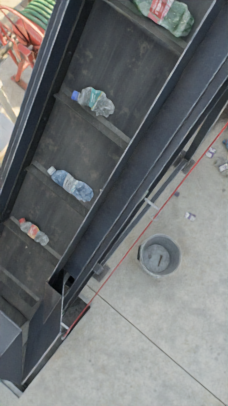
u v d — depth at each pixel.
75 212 1.855
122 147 1.503
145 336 2.612
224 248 2.733
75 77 1.534
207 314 2.640
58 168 1.784
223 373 2.565
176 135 1.423
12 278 2.320
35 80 1.594
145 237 2.742
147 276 2.686
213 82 1.282
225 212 2.787
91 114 1.558
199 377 2.558
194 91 1.305
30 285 2.281
